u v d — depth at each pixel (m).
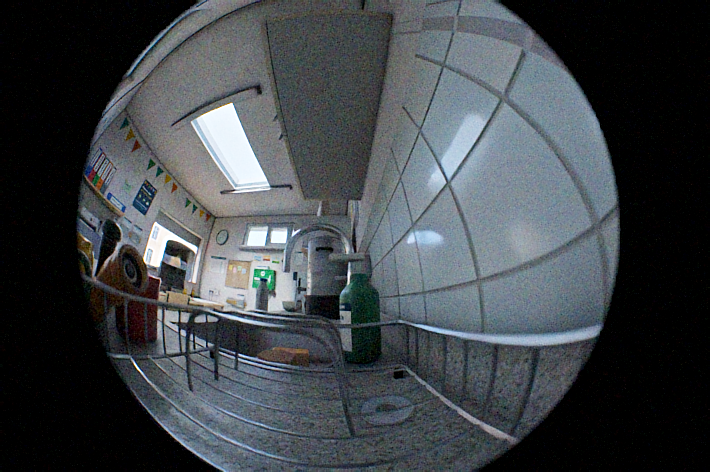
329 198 0.813
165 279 1.125
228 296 1.971
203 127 1.032
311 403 0.081
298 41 0.187
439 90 0.115
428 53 0.101
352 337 0.193
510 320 0.056
